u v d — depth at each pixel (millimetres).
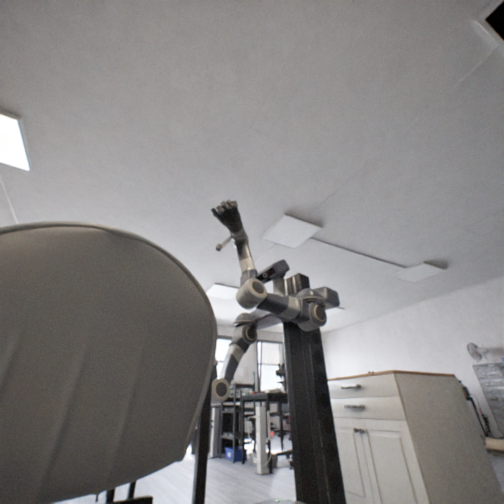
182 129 2228
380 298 5766
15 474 363
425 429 1603
